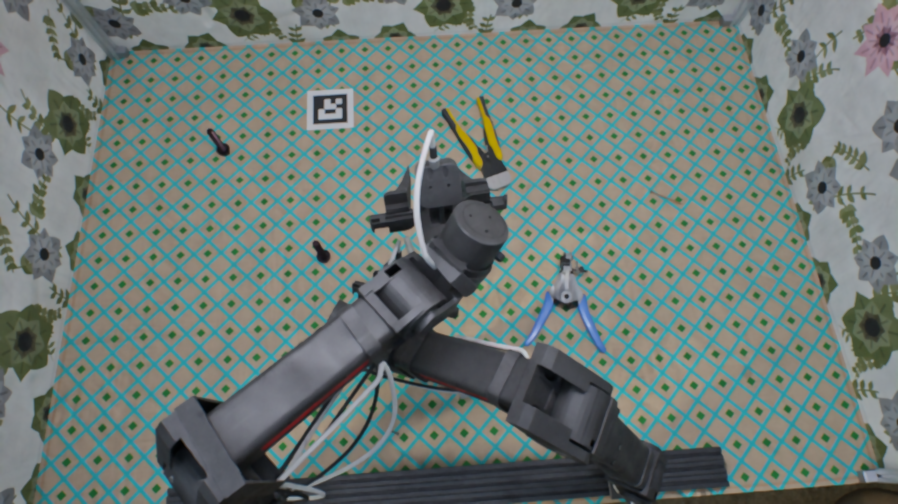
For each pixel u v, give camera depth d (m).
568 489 0.852
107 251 1.005
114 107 1.113
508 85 1.137
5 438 0.813
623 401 0.918
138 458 0.883
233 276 0.990
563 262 0.991
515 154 1.080
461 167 1.069
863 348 0.900
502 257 0.988
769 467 0.883
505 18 1.149
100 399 0.914
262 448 0.476
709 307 0.975
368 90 1.130
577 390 0.557
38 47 0.937
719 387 0.927
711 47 1.174
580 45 1.173
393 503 0.843
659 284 0.989
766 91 1.110
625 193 1.052
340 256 1.004
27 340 0.869
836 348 0.951
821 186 0.973
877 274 0.862
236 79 1.138
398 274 0.536
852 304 0.918
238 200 1.042
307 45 1.169
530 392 0.526
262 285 0.984
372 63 1.154
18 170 0.873
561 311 0.971
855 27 0.874
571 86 1.137
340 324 0.511
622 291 0.984
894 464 0.853
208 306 0.970
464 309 0.971
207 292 0.979
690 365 0.939
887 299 0.846
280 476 0.528
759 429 0.904
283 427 0.471
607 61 1.159
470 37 1.179
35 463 0.869
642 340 0.954
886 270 0.845
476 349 0.586
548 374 0.563
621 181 1.061
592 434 0.546
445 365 0.598
